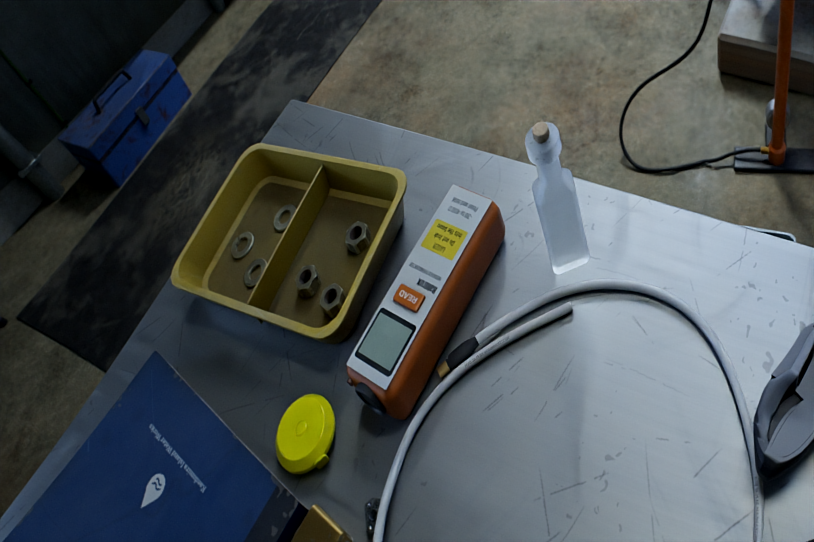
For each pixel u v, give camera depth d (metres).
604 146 1.819
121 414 0.408
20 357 1.519
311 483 0.402
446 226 0.463
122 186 1.855
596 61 2.006
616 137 1.835
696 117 1.864
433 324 0.429
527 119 1.888
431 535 0.386
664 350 0.449
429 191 0.530
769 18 1.893
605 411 0.427
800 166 1.739
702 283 0.475
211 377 0.444
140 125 1.891
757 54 1.856
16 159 1.706
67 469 0.386
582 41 2.059
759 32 1.860
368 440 0.419
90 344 1.529
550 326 0.461
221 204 0.503
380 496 0.399
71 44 1.842
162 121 1.973
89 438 0.399
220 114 1.996
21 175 1.723
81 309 1.593
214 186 1.817
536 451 0.414
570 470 0.407
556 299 0.472
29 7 1.708
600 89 1.939
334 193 0.529
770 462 0.378
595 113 1.887
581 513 0.393
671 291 0.473
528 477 0.405
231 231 0.512
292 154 0.521
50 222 1.788
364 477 0.405
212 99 2.042
